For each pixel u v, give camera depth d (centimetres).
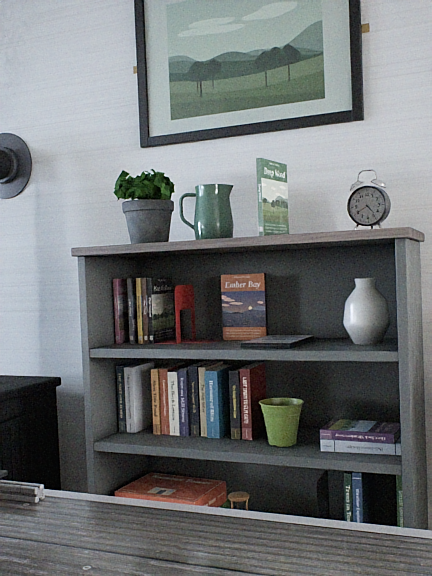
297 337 174.0
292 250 187.3
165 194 184.8
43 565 68.8
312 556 68.5
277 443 168.0
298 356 157.1
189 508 84.9
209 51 196.1
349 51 180.1
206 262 197.9
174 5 199.9
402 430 148.0
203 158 199.4
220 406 180.5
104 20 210.6
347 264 181.4
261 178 158.6
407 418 147.5
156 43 202.8
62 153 219.1
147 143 204.3
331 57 182.1
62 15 216.7
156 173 182.6
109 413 188.6
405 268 146.2
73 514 83.5
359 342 164.8
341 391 183.6
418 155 175.2
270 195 162.1
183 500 174.7
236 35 192.6
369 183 180.5
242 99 192.8
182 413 183.3
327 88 182.9
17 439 194.0
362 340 164.0
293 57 186.3
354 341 166.2
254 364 184.4
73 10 215.0
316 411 186.7
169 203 184.4
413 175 175.9
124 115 209.3
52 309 223.5
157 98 203.5
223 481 189.5
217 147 197.4
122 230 211.5
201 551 70.8
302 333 187.3
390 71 177.0
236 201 195.8
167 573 65.9
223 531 76.1
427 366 176.7
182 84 200.0
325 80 183.0
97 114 213.2
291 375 189.1
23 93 224.2
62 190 219.8
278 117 188.8
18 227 227.5
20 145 224.7
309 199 187.2
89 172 215.3
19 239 227.6
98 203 214.5
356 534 73.7
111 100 210.9
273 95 189.0
